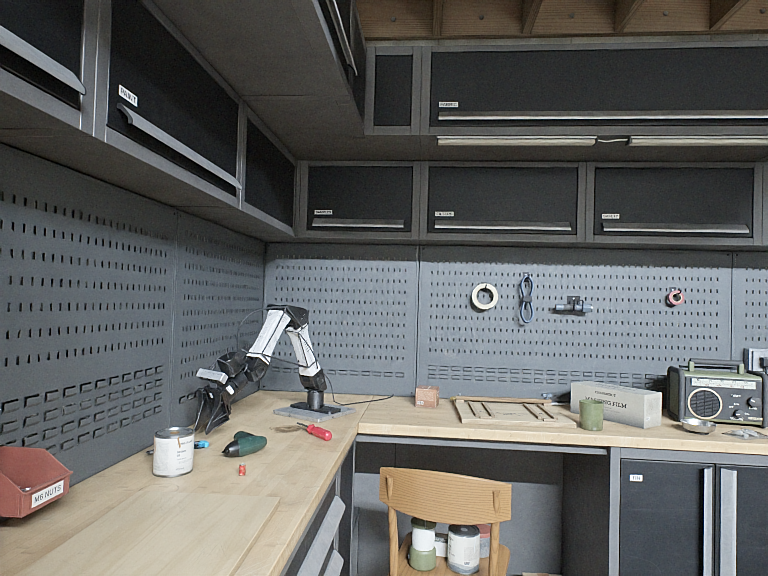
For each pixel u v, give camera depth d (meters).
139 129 0.999
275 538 0.905
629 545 1.704
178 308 1.569
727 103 1.716
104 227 1.204
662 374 2.205
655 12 2.289
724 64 1.720
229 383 1.552
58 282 1.060
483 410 1.967
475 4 2.360
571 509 2.150
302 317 1.787
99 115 0.876
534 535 2.294
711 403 1.913
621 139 1.761
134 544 0.839
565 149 1.927
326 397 2.230
